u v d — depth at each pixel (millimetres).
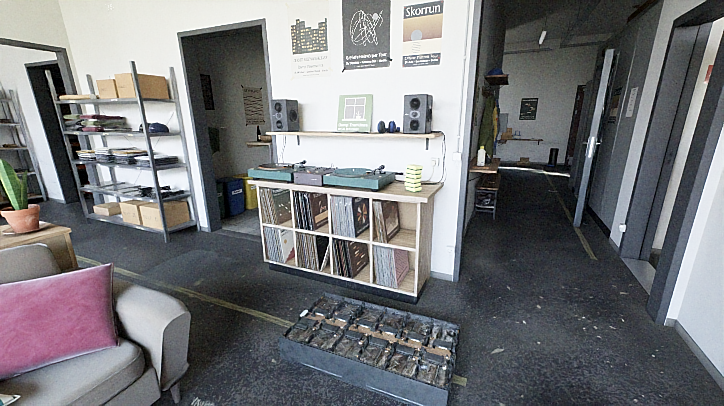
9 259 1373
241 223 4199
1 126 5133
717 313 1734
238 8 2907
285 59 2834
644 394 1607
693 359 1836
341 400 1571
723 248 1742
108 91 3406
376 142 2664
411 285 2393
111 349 1339
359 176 2257
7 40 3619
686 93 2649
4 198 5120
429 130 2271
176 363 1508
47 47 3914
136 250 3372
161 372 1439
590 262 3021
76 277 1380
